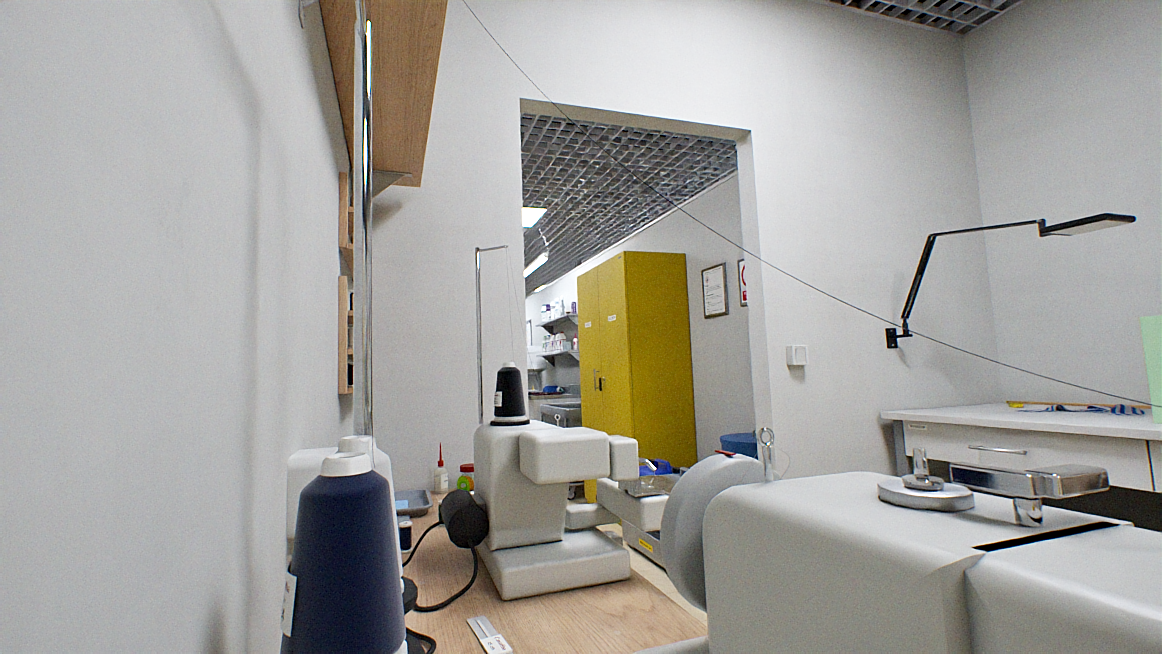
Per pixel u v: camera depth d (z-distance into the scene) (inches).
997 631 5.62
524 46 71.74
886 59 93.98
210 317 12.59
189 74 11.35
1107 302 80.77
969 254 95.74
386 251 63.25
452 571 35.38
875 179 90.15
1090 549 6.19
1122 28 78.97
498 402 38.50
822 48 89.30
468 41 69.24
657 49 78.60
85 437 7.44
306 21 27.25
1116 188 79.71
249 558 15.91
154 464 9.59
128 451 8.65
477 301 41.29
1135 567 5.62
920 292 90.85
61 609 6.88
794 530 8.23
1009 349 93.62
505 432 34.56
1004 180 94.26
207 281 12.40
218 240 13.20
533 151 147.48
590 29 75.29
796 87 86.57
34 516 6.37
